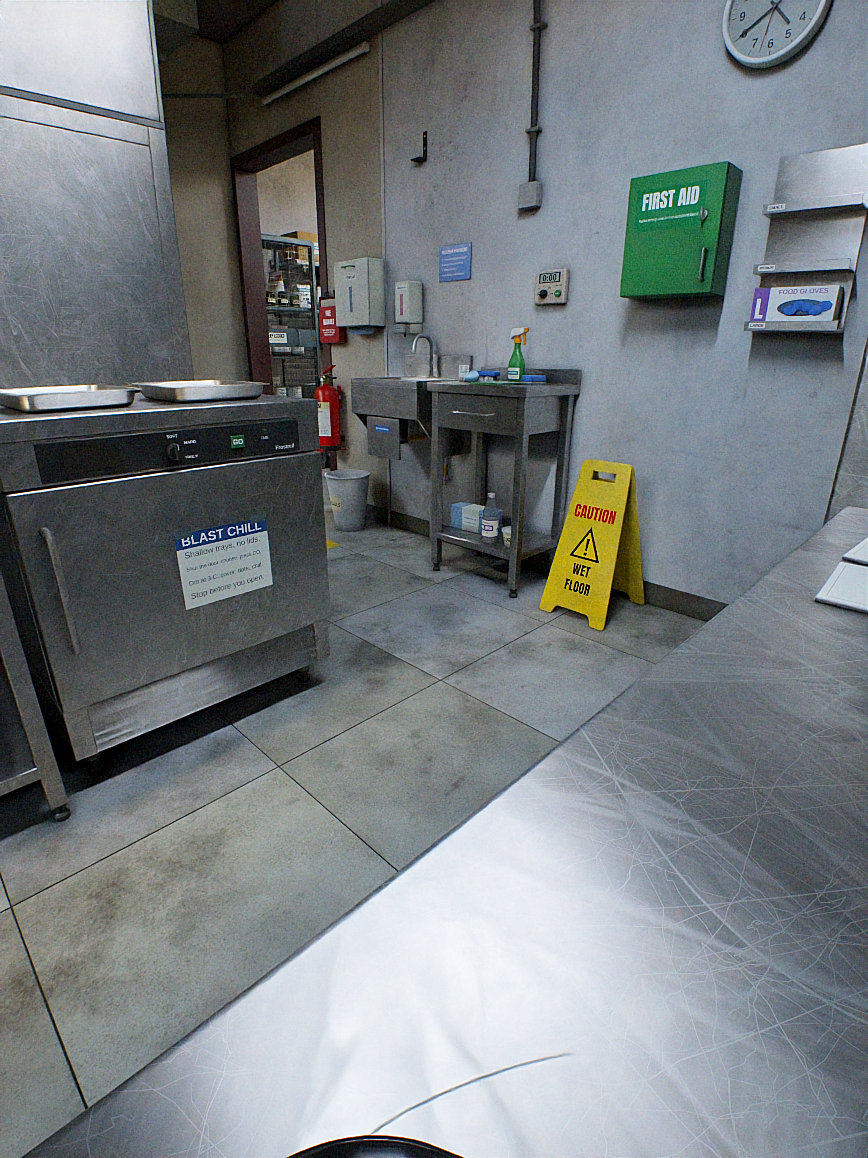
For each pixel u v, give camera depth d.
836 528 0.508
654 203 1.890
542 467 2.650
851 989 0.133
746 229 1.841
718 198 1.755
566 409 2.420
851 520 0.535
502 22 2.219
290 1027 0.126
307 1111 0.111
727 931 0.148
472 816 0.187
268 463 1.453
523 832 0.180
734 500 2.094
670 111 1.899
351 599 2.474
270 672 1.655
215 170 3.691
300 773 1.444
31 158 1.508
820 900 0.156
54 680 1.219
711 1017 0.128
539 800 0.194
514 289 2.510
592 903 0.156
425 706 1.727
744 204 1.825
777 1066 0.118
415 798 1.366
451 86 2.458
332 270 3.314
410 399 2.603
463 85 2.416
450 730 1.617
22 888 1.107
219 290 3.922
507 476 2.806
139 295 1.795
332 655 2.014
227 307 3.993
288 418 1.464
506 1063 0.119
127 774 1.428
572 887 0.161
